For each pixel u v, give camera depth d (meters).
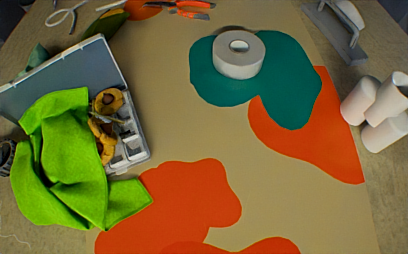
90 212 0.284
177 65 0.431
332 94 0.404
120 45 0.462
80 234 0.289
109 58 0.312
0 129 0.370
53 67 0.265
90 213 0.284
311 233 0.293
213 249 0.287
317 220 0.302
